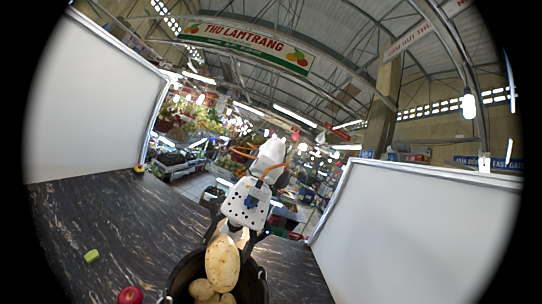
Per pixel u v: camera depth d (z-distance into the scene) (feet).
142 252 0.820
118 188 1.294
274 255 1.962
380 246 1.111
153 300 0.461
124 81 1.197
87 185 0.792
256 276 0.892
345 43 10.769
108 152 1.311
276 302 1.019
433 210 0.677
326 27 9.975
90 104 0.744
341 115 21.251
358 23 7.576
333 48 12.164
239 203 0.655
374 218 1.449
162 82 2.082
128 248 0.726
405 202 1.071
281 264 1.778
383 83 3.943
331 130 11.334
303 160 26.768
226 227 1.910
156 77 1.854
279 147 1.072
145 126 2.124
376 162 1.801
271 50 4.075
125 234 0.832
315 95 19.659
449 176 0.574
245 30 3.924
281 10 9.702
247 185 0.756
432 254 0.478
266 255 1.895
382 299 0.629
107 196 1.003
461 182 0.460
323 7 7.712
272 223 6.350
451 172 0.567
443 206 0.582
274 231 5.487
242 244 1.915
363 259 1.228
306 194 5.980
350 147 8.409
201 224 1.937
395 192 1.286
